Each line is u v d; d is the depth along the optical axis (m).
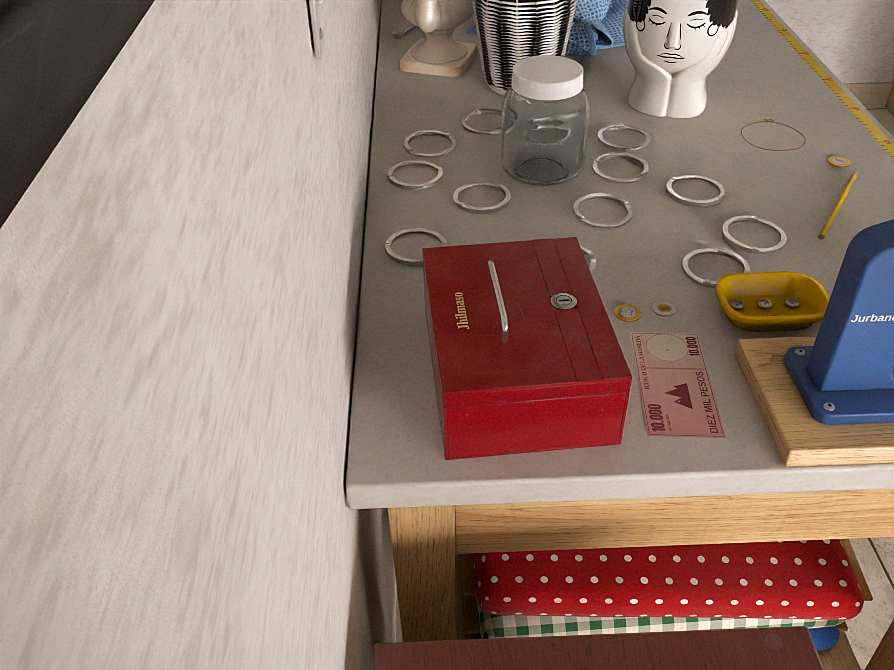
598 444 0.710
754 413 0.738
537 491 0.693
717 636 0.664
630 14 1.115
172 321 0.256
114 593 0.203
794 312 0.842
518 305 0.734
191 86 0.285
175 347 0.258
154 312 0.239
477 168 1.078
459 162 1.090
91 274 0.196
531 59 1.001
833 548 1.049
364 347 0.815
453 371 0.671
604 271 0.903
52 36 0.136
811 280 0.841
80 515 0.186
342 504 0.681
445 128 1.164
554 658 0.652
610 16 1.426
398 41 1.410
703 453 0.704
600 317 0.719
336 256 0.700
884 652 1.029
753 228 0.961
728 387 0.764
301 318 0.504
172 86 0.264
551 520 0.781
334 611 0.608
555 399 0.669
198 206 0.289
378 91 1.260
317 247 0.586
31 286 0.167
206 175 0.300
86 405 0.191
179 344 0.262
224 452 0.312
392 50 1.381
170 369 0.252
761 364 0.757
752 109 1.193
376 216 0.994
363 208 1.000
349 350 0.779
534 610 1.000
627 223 0.974
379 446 0.716
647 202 1.008
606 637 0.665
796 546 1.049
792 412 0.711
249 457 0.353
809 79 1.267
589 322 0.714
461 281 0.762
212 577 0.290
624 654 0.654
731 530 0.800
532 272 0.771
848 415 0.692
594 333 0.703
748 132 1.140
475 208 0.993
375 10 1.395
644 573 1.015
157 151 0.247
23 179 0.121
